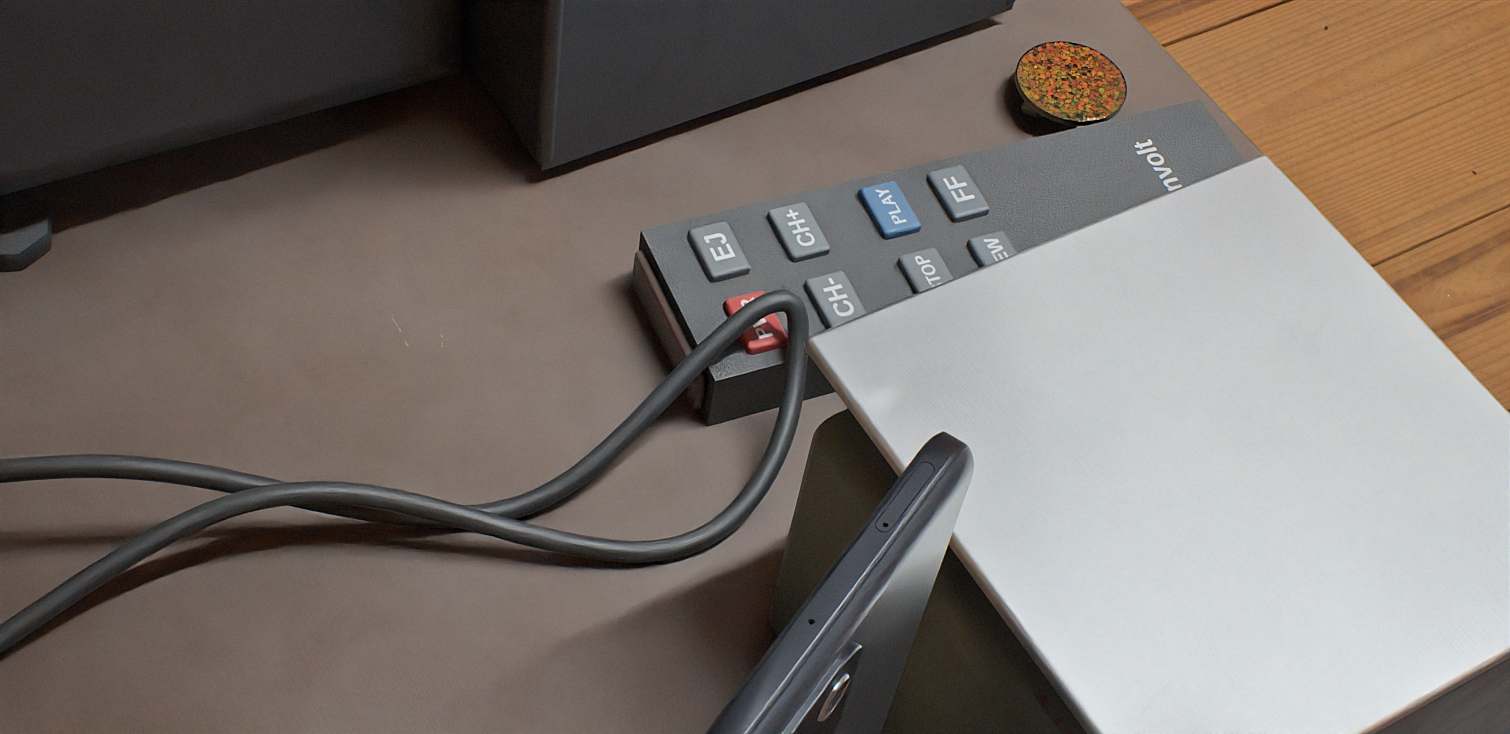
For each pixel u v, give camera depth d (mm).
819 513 438
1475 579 393
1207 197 446
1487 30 1604
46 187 539
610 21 524
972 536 385
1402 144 1515
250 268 531
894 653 352
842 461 422
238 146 555
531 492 492
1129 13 631
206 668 461
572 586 485
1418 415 416
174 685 457
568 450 508
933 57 609
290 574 478
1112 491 396
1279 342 424
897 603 325
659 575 489
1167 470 400
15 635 451
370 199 550
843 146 582
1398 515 400
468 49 572
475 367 520
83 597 468
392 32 531
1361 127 1520
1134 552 388
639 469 507
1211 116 580
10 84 478
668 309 518
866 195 542
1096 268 430
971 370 410
